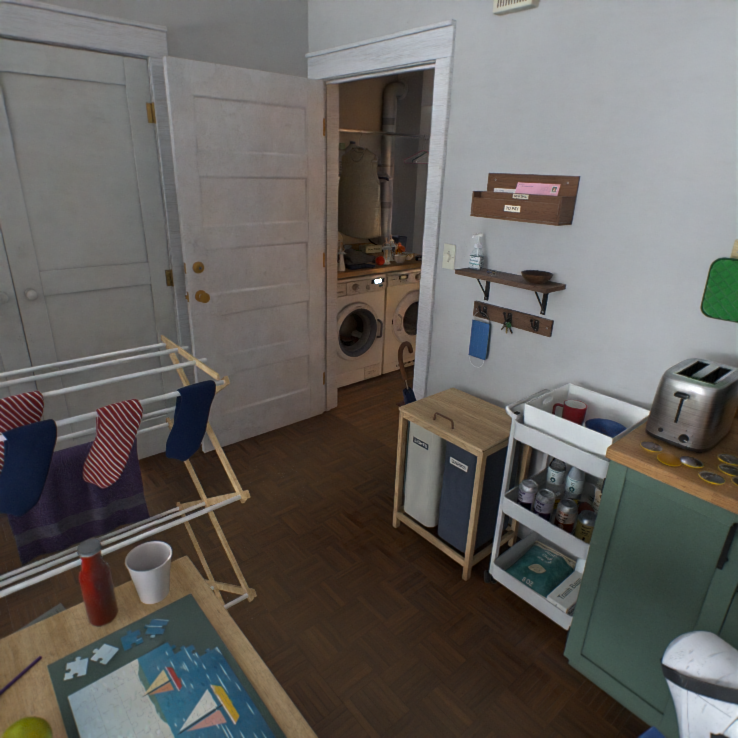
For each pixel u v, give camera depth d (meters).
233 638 0.987
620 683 1.565
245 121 2.566
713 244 1.567
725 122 1.480
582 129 1.790
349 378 3.934
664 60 1.561
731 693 0.623
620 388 1.886
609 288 1.838
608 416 1.860
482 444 1.924
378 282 3.819
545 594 1.931
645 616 1.459
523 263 2.082
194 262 2.600
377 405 3.664
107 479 1.223
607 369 1.908
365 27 2.460
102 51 2.212
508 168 2.041
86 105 2.245
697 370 1.519
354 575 2.136
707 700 0.645
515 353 2.206
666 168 1.619
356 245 4.439
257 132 2.623
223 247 2.677
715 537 1.269
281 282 2.983
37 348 2.393
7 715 0.839
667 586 1.391
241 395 3.036
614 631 1.548
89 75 2.211
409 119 4.219
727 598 1.271
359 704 1.625
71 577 2.081
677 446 1.401
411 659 1.779
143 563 1.085
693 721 0.664
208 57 2.495
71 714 0.838
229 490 2.664
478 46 2.026
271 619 1.918
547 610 1.865
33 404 1.187
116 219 2.458
